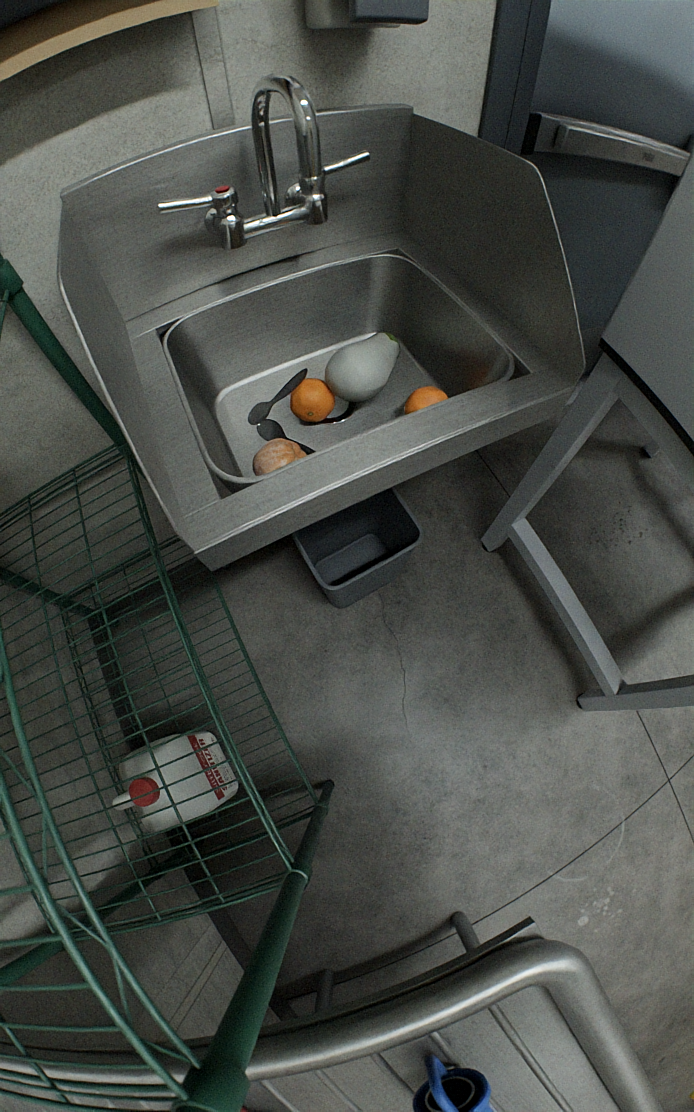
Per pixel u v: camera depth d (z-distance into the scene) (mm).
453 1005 173
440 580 1219
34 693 707
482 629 1168
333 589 904
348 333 581
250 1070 150
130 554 971
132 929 376
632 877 884
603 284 978
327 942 872
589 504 1299
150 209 329
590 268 892
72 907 465
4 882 373
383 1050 161
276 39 206
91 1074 129
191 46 184
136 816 827
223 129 286
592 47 275
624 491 1316
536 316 387
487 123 366
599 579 1209
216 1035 134
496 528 1116
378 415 543
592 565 1226
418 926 884
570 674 1115
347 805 1014
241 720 1093
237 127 286
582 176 584
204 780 621
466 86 310
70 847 561
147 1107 132
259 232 378
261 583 1224
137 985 119
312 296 499
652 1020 643
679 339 375
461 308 440
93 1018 315
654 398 465
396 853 964
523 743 1055
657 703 729
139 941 547
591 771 1015
